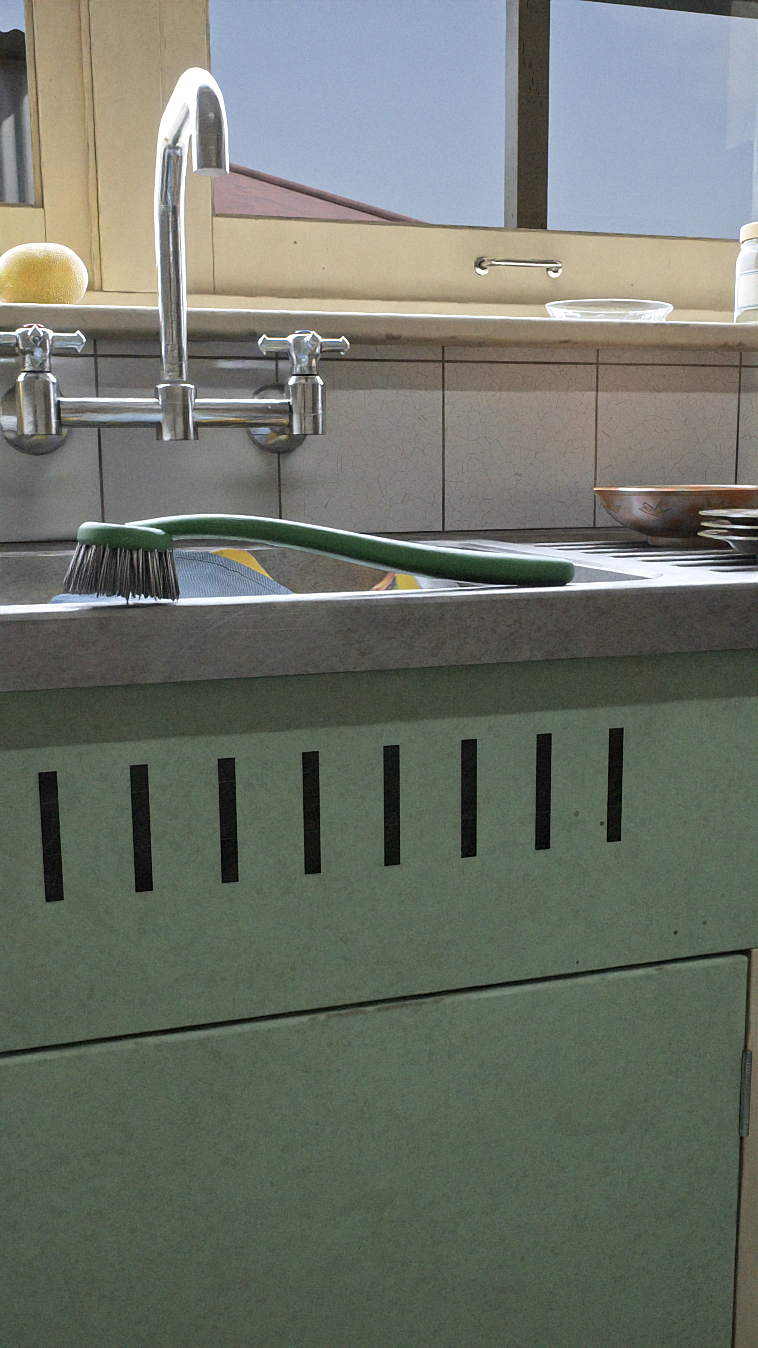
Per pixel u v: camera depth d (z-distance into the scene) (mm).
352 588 991
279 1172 606
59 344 886
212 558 898
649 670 623
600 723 620
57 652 517
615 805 629
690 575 664
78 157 1123
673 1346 695
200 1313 606
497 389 1097
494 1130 638
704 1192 684
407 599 560
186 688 555
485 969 623
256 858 578
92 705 544
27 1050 567
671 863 645
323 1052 603
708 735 639
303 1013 603
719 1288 698
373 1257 629
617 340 1079
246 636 539
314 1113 607
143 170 1112
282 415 934
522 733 608
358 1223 624
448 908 611
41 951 555
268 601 544
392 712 586
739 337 1112
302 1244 616
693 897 652
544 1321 666
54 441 987
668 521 938
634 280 1300
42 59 1101
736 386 1166
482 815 609
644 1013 654
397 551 576
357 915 598
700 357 1150
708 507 918
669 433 1153
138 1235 590
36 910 552
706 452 1168
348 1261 625
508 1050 633
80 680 521
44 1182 572
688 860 648
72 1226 579
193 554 907
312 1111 606
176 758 559
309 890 588
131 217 1116
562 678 609
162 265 895
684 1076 668
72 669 520
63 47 1105
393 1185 626
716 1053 671
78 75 1112
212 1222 600
